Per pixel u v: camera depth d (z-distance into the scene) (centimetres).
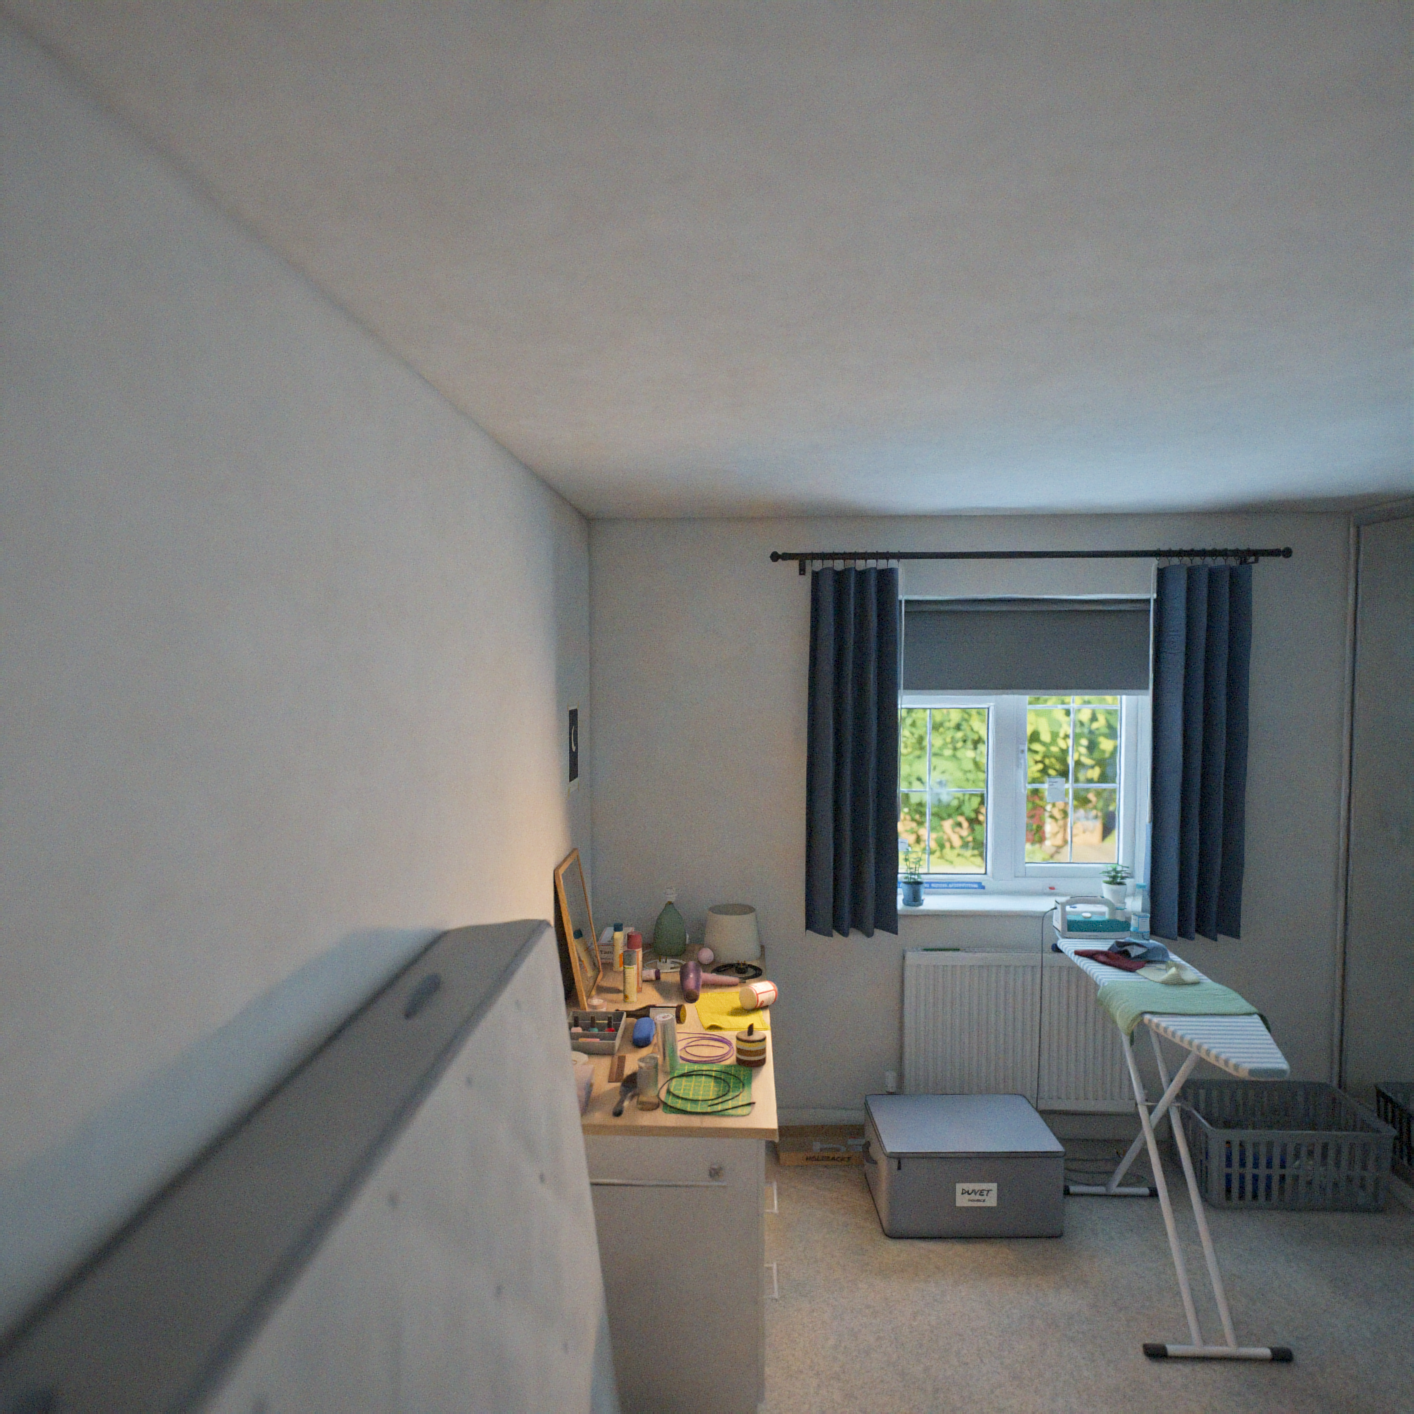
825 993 389.7
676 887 390.4
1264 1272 303.1
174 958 104.7
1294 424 227.5
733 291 142.6
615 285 140.1
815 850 375.7
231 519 116.4
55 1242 86.6
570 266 133.2
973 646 392.3
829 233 122.9
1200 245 126.9
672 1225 241.1
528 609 277.2
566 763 336.7
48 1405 70.1
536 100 93.1
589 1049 281.9
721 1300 241.5
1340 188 111.3
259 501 123.2
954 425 227.5
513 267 133.5
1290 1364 264.0
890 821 375.4
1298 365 180.4
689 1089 259.1
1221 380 190.3
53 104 86.4
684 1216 240.9
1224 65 87.9
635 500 338.4
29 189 83.5
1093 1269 304.8
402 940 174.8
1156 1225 328.1
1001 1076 378.2
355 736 153.6
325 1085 123.6
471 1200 131.0
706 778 387.5
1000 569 377.6
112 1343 77.1
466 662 215.2
